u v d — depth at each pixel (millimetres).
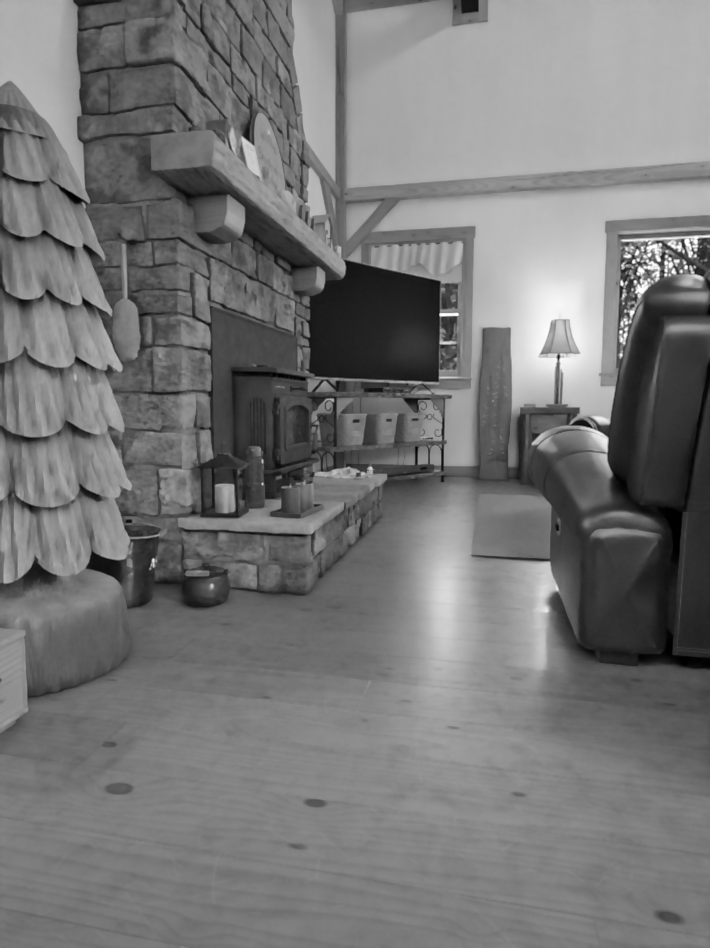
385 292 5195
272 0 3156
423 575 2566
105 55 2264
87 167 2342
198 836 1011
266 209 2581
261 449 2832
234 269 2810
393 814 1066
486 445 5865
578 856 968
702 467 1495
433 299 5626
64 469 1509
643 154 5480
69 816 1059
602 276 5647
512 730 1343
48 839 1003
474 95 5735
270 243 3059
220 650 1777
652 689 1539
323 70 5501
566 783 1155
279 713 1415
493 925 839
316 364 4739
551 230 5703
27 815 1061
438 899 883
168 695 1501
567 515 1754
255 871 935
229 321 2720
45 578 1609
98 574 1806
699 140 5376
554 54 5557
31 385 1452
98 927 834
